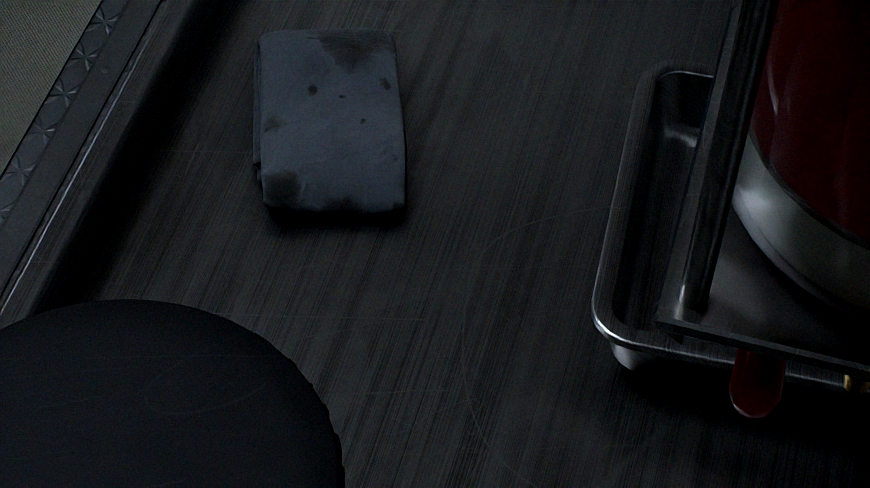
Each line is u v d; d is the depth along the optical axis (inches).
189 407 22.54
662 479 29.49
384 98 33.40
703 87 33.45
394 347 30.90
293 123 32.91
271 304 31.35
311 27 35.63
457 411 30.14
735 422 30.25
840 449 30.01
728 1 36.64
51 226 30.74
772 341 17.64
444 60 35.23
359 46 34.05
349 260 32.03
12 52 65.76
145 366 22.89
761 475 29.62
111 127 32.22
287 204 32.24
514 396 30.38
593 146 34.00
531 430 29.97
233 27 35.54
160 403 22.55
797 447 30.00
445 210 32.86
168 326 23.30
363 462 29.43
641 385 30.64
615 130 34.28
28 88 64.68
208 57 34.99
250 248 32.10
